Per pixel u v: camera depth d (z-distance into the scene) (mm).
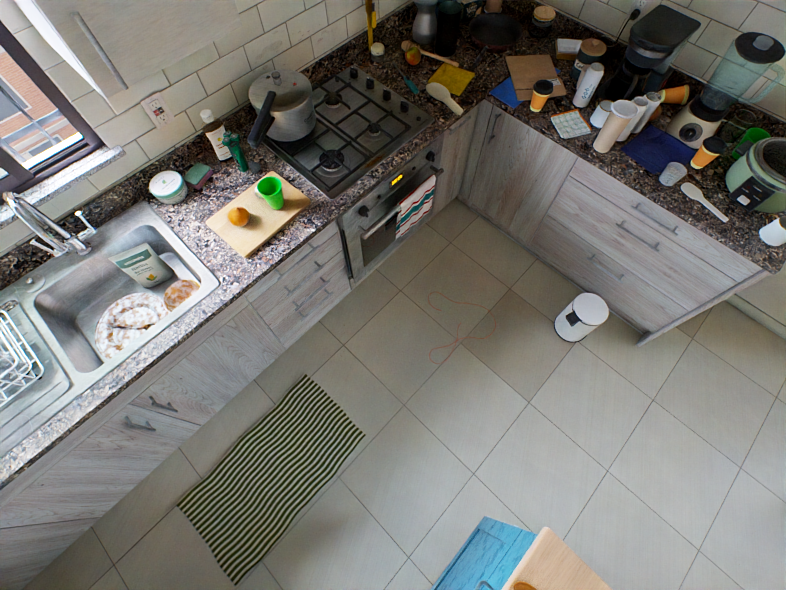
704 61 1664
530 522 1817
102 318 1448
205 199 1505
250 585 1711
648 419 2020
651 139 1642
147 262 1415
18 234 1319
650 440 1976
